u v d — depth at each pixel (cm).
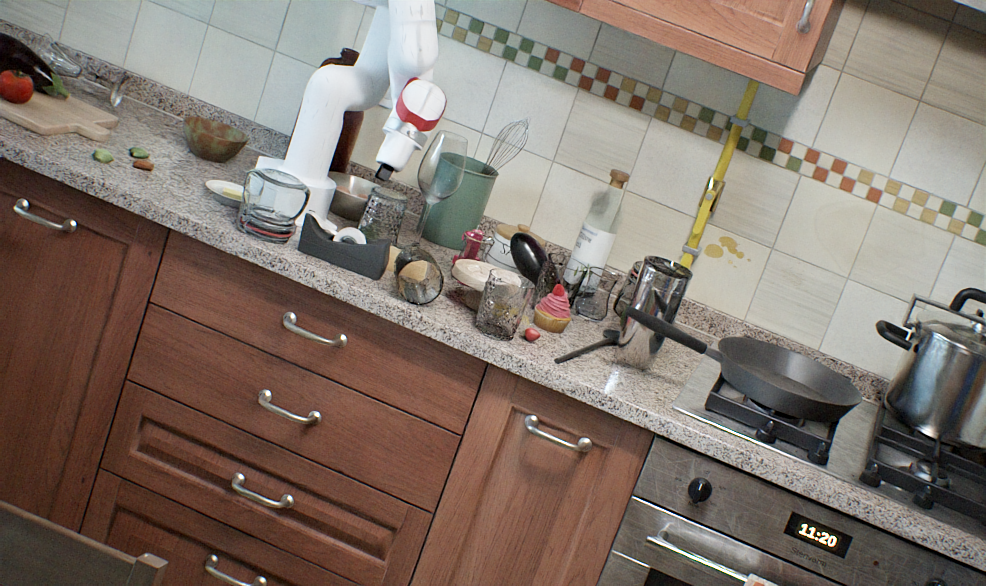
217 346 311.8
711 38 306.8
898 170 333.7
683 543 294.6
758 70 305.0
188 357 313.6
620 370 306.7
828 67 333.6
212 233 304.9
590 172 348.5
